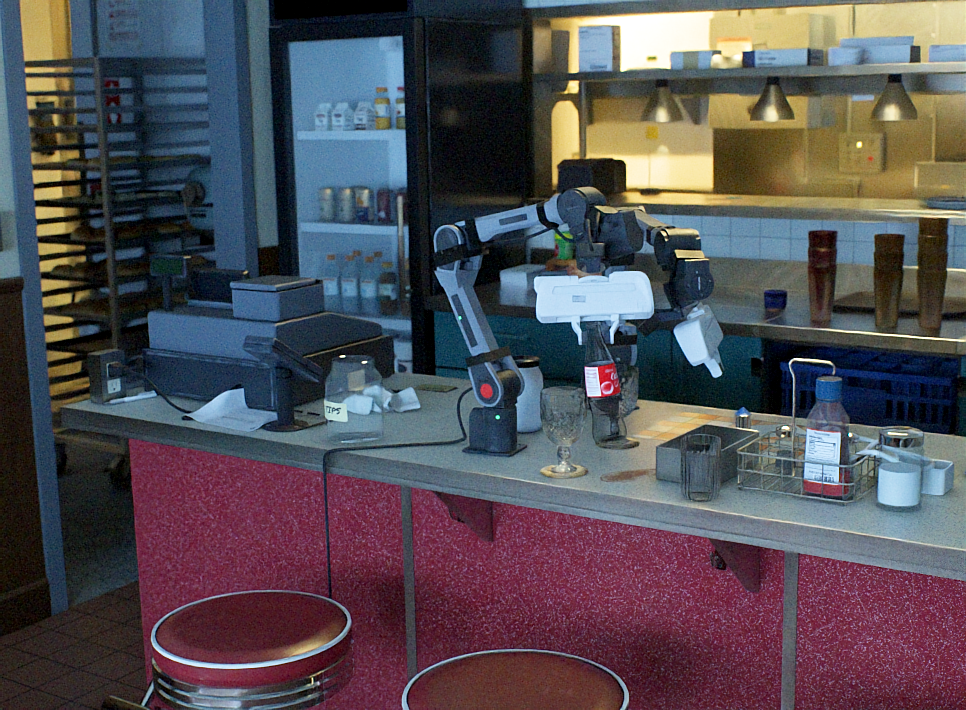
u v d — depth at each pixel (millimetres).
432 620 2777
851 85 4710
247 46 4741
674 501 2227
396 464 2513
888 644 2247
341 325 3089
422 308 4562
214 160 4828
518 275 4686
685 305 2481
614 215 2324
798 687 2351
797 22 7369
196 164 5790
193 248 6097
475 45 4690
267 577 3018
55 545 4215
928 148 7322
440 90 4541
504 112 4879
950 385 3725
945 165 6975
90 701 3615
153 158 5818
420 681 2154
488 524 2640
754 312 4110
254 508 3005
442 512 2716
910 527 2068
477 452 2546
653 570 2471
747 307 4208
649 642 2501
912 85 4596
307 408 2952
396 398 2920
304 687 2282
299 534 2942
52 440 4173
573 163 5066
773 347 3998
